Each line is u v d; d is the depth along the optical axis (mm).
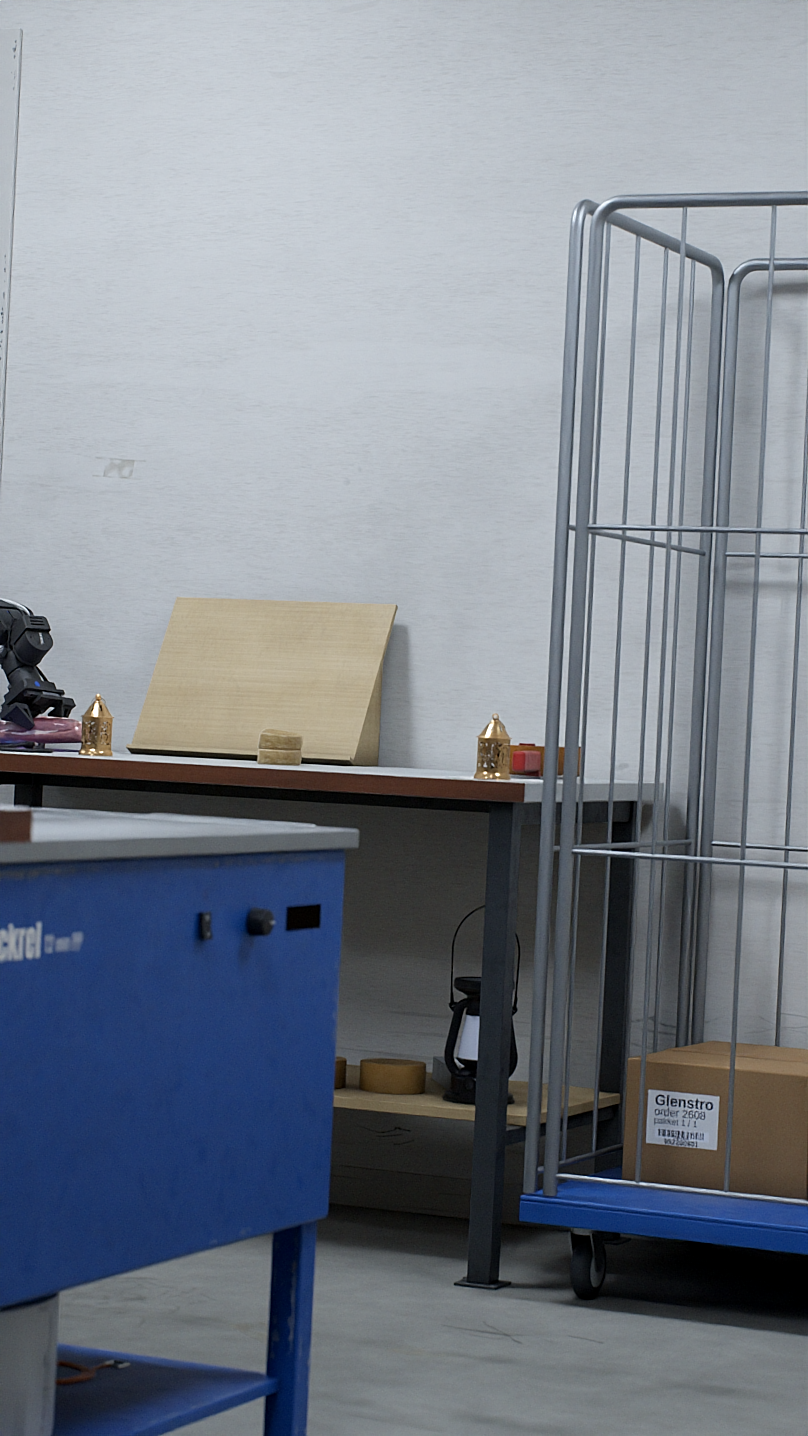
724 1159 5220
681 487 5589
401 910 5985
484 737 5231
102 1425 3572
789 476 5699
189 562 6177
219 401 6158
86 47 6290
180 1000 3535
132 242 6241
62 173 6307
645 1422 4265
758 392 5725
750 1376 4601
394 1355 4627
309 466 6079
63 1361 3887
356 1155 6012
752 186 5737
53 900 3280
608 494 5836
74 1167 3342
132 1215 3458
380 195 6030
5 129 6343
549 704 5091
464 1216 5909
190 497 6179
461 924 5507
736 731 5730
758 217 5732
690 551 5632
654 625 5796
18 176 6347
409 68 6011
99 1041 3377
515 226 5919
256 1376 3872
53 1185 3305
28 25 6344
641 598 5806
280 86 6119
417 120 6003
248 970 3679
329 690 5922
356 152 6052
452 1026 5506
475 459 5942
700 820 5753
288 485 6096
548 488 5883
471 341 5950
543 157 5900
